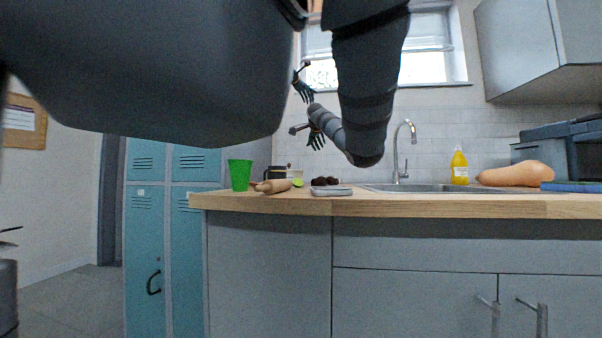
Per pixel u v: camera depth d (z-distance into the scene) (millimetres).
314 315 334
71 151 1143
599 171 449
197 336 510
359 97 152
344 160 903
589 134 430
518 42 618
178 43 60
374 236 323
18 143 893
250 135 148
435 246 302
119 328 698
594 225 253
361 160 252
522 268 272
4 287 402
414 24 919
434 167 820
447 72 926
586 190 309
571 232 260
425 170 828
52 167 1045
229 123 112
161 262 549
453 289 291
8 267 413
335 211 300
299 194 375
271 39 99
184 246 534
